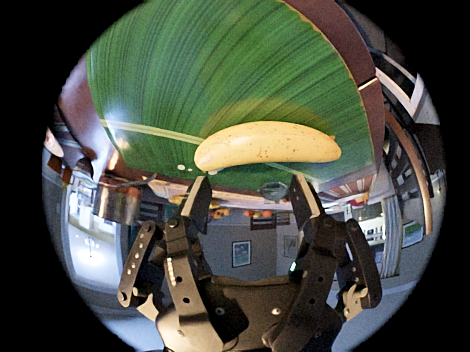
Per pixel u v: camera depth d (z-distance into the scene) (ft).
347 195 1.347
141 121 0.254
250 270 7.460
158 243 0.168
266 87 0.209
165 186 0.923
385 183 3.357
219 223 7.538
